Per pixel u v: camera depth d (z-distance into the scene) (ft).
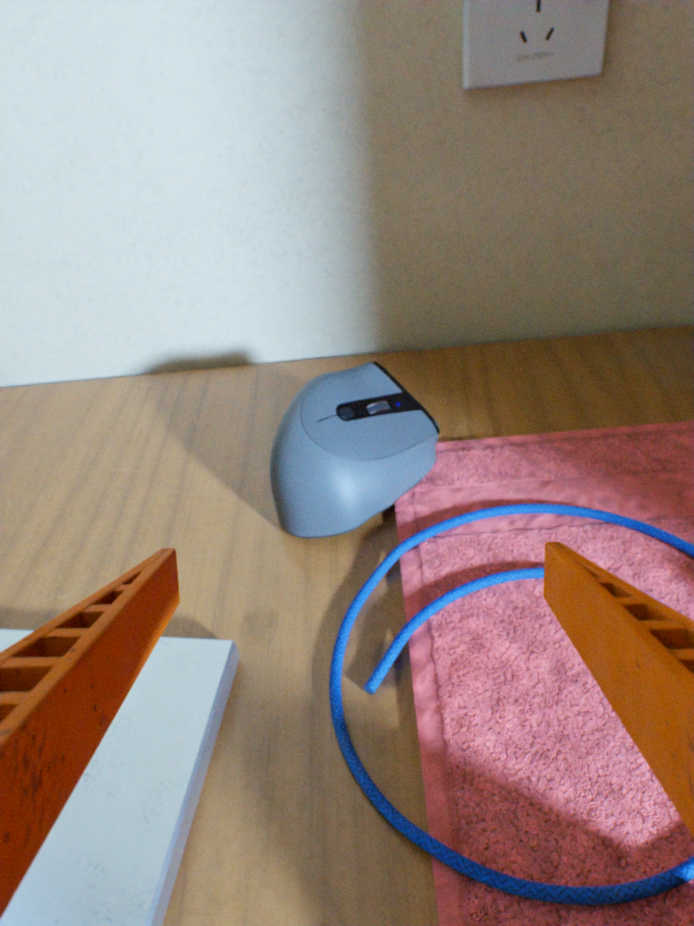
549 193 1.616
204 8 1.393
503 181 1.599
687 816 0.338
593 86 1.482
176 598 0.594
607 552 1.187
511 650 1.054
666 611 0.432
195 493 1.445
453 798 0.889
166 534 1.355
